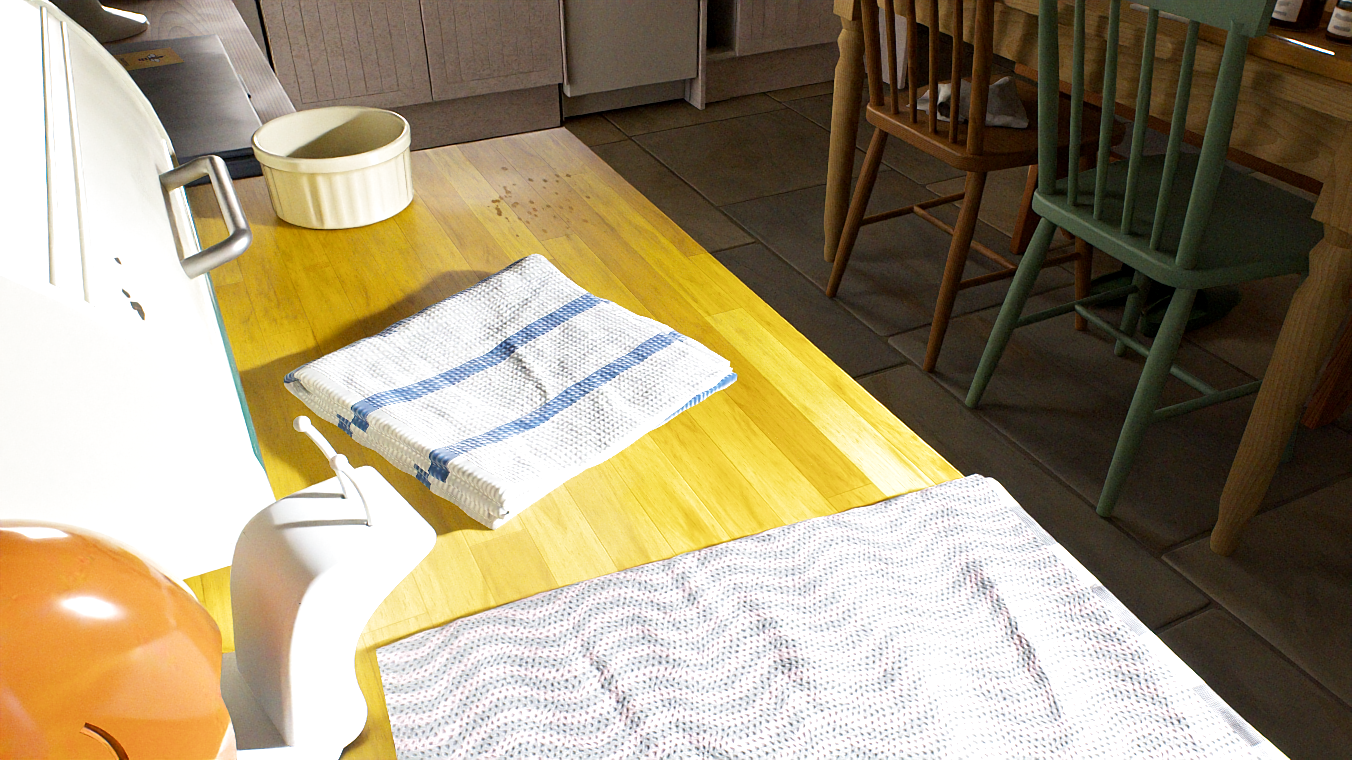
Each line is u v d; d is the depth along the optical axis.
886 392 2.082
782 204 2.818
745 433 0.454
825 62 3.619
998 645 0.347
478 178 0.681
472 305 0.519
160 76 0.920
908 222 2.729
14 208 0.340
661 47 3.253
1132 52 1.606
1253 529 1.756
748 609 0.355
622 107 3.390
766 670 0.334
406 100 2.977
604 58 3.186
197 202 0.646
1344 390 1.961
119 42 1.081
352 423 0.445
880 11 3.551
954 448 1.932
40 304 0.303
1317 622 1.587
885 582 0.369
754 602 0.358
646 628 0.348
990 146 1.963
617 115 3.377
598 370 0.478
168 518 0.355
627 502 0.415
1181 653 1.534
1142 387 1.672
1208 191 1.470
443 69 2.980
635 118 3.355
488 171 0.690
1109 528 1.755
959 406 2.044
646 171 3.000
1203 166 1.451
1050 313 1.983
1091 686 0.333
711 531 0.402
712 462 0.437
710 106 3.451
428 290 0.557
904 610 0.358
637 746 0.310
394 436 0.426
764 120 3.346
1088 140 1.990
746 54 3.402
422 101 2.999
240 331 0.521
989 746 0.313
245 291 0.555
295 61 2.794
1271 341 2.249
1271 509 1.804
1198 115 1.531
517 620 0.350
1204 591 1.641
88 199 0.392
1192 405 1.734
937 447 1.934
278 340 0.515
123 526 0.349
